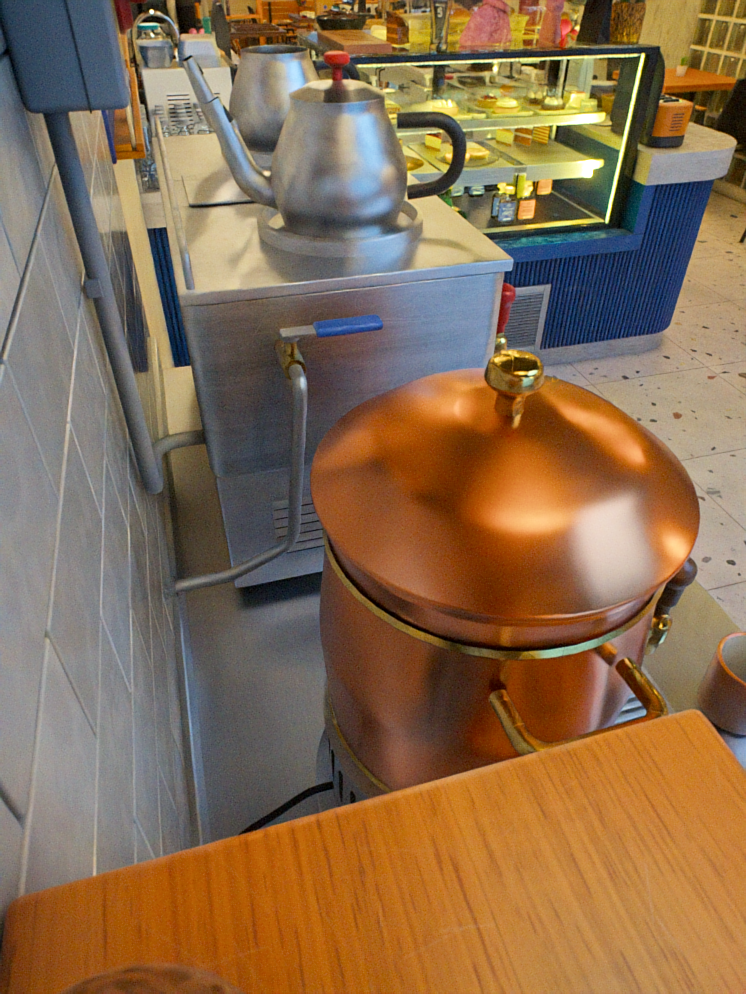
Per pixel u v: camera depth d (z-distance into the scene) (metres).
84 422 0.410
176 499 1.008
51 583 0.274
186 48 2.289
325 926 0.166
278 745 0.703
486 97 2.785
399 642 0.389
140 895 0.171
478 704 0.390
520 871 0.176
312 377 0.678
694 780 0.195
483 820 0.186
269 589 0.870
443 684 0.389
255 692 0.752
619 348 3.221
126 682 0.398
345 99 0.617
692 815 0.187
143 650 0.481
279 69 0.882
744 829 0.184
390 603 0.373
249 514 0.772
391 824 0.185
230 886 0.173
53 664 0.253
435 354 0.701
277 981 0.157
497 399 0.387
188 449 1.106
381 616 0.384
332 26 2.539
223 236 0.706
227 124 0.656
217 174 0.870
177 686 0.657
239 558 0.809
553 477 0.358
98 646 0.336
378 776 0.494
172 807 0.484
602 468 0.368
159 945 0.163
